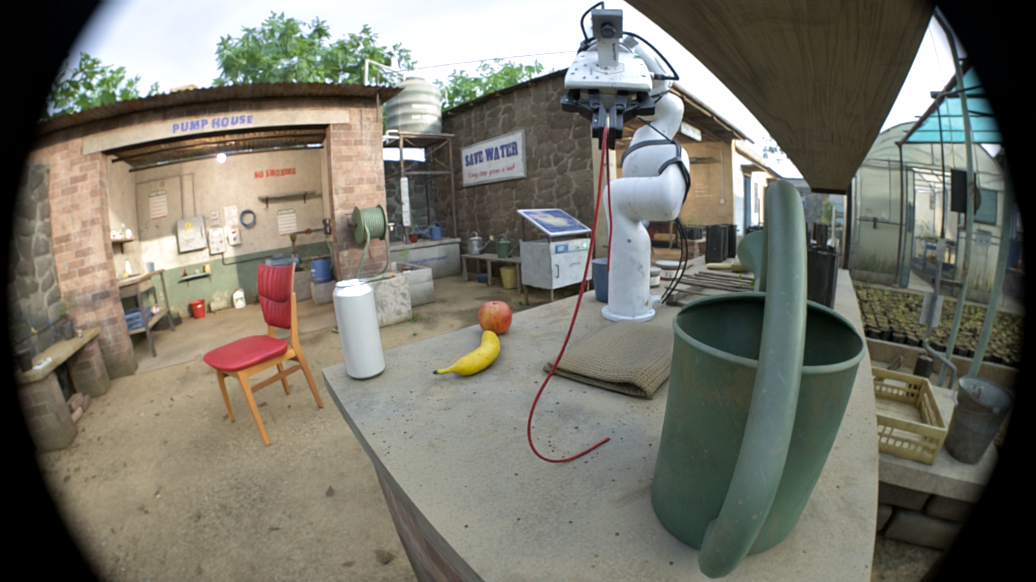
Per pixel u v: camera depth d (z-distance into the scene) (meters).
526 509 0.277
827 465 0.250
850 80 0.185
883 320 2.022
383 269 3.745
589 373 0.499
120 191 2.551
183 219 3.631
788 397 0.117
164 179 3.397
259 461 1.327
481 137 5.194
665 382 0.483
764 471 0.109
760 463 0.111
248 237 4.503
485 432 0.398
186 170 3.620
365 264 3.598
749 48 0.189
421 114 5.099
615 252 0.753
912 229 3.336
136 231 3.153
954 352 1.287
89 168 1.476
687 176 0.702
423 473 0.327
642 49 0.442
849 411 0.322
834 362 0.207
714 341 0.294
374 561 0.901
